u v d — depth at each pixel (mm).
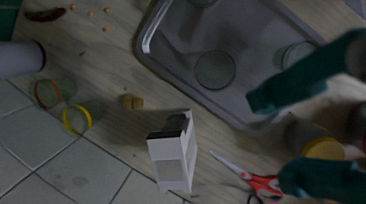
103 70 391
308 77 80
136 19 352
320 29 310
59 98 342
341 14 297
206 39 341
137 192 402
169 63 363
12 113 373
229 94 364
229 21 327
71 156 382
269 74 343
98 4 353
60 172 337
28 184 281
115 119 421
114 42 370
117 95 403
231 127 387
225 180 426
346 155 369
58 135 406
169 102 391
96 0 351
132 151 439
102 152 442
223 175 423
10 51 310
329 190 84
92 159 408
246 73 348
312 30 299
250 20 321
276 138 380
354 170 79
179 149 270
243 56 340
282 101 97
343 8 293
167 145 271
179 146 269
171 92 384
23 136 348
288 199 419
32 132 369
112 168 419
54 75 412
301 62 82
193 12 331
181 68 363
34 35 391
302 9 306
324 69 72
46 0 364
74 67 399
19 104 405
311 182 91
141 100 389
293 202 420
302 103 353
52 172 327
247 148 396
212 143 404
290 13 298
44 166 326
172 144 269
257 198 416
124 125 422
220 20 328
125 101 376
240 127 368
